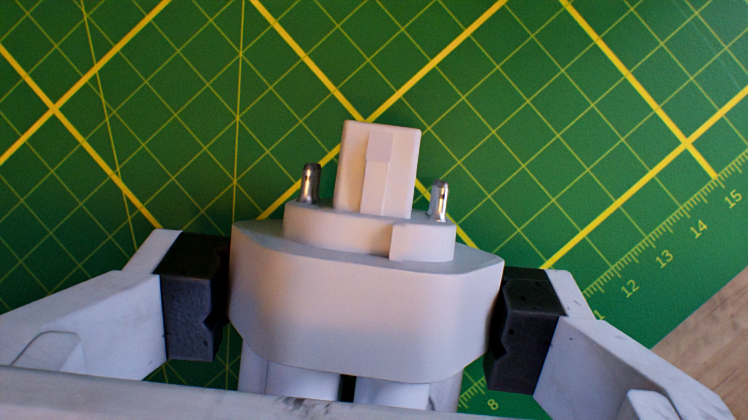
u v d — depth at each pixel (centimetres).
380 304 7.6
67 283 12.4
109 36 12.1
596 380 8.3
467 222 12.0
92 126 12.2
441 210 9.2
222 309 10.2
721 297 12.3
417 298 7.6
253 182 12.1
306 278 7.6
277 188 12.1
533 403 12.2
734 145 11.8
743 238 11.9
